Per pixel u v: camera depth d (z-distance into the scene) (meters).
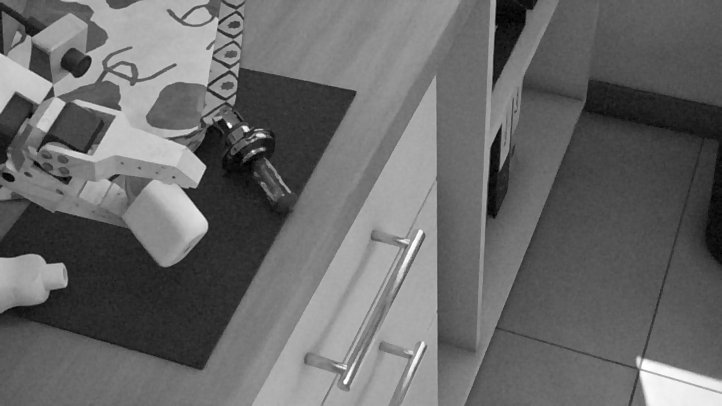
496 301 1.700
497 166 1.729
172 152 0.600
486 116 1.271
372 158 0.752
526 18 1.546
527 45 1.502
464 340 1.622
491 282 1.728
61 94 0.811
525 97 2.038
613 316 1.801
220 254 0.689
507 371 1.736
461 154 1.332
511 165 1.876
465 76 1.236
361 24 0.856
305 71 0.818
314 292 0.706
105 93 0.806
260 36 0.852
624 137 2.104
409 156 0.888
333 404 0.859
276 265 0.683
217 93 0.798
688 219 1.944
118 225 0.646
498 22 1.536
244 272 0.677
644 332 1.775
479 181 1.355
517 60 1.481
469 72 1.230
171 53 0.835
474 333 1.598
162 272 0.681
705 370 1.717
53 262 0.692
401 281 0.805
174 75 0.816
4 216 0.727
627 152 2.074
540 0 1.574
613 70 2.072
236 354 0.636
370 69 0.815
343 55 0.829
